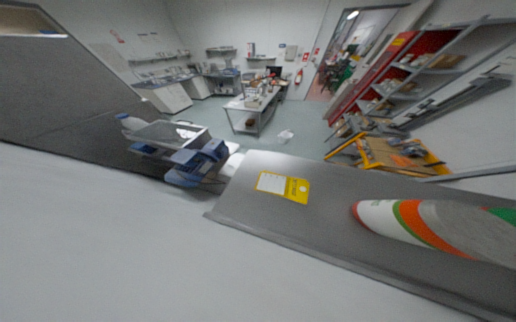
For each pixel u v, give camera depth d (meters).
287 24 2.363
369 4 1.911
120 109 0.621
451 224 0.106
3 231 0.056
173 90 2.884
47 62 0.407
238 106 1.778
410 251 0.170
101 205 0.119
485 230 0.102
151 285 0.051
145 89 2.499
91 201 0.121
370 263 0.162
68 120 0.485
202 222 0.161
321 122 2.799
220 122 2.886
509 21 0.726
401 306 0.095
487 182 0.707
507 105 0.733
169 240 0.091
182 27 2.888
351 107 2.070
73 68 0.457
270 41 2.678
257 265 0.092
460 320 0.100
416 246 0.174
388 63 1.430
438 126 1.027
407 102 1.388
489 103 0.803
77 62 0.460
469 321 0.103
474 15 1.056
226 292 0.059
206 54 3.320
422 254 0.167
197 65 3.430
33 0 1.438
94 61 0.496
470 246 0.094
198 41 3.074
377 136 1.646
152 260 0.065
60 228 0.069
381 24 2.668
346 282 0.108
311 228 0.193
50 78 0.422
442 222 0.107
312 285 0.087
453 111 0.967
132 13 2.206
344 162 1.874
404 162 0.944
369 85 1.694
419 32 1.167
